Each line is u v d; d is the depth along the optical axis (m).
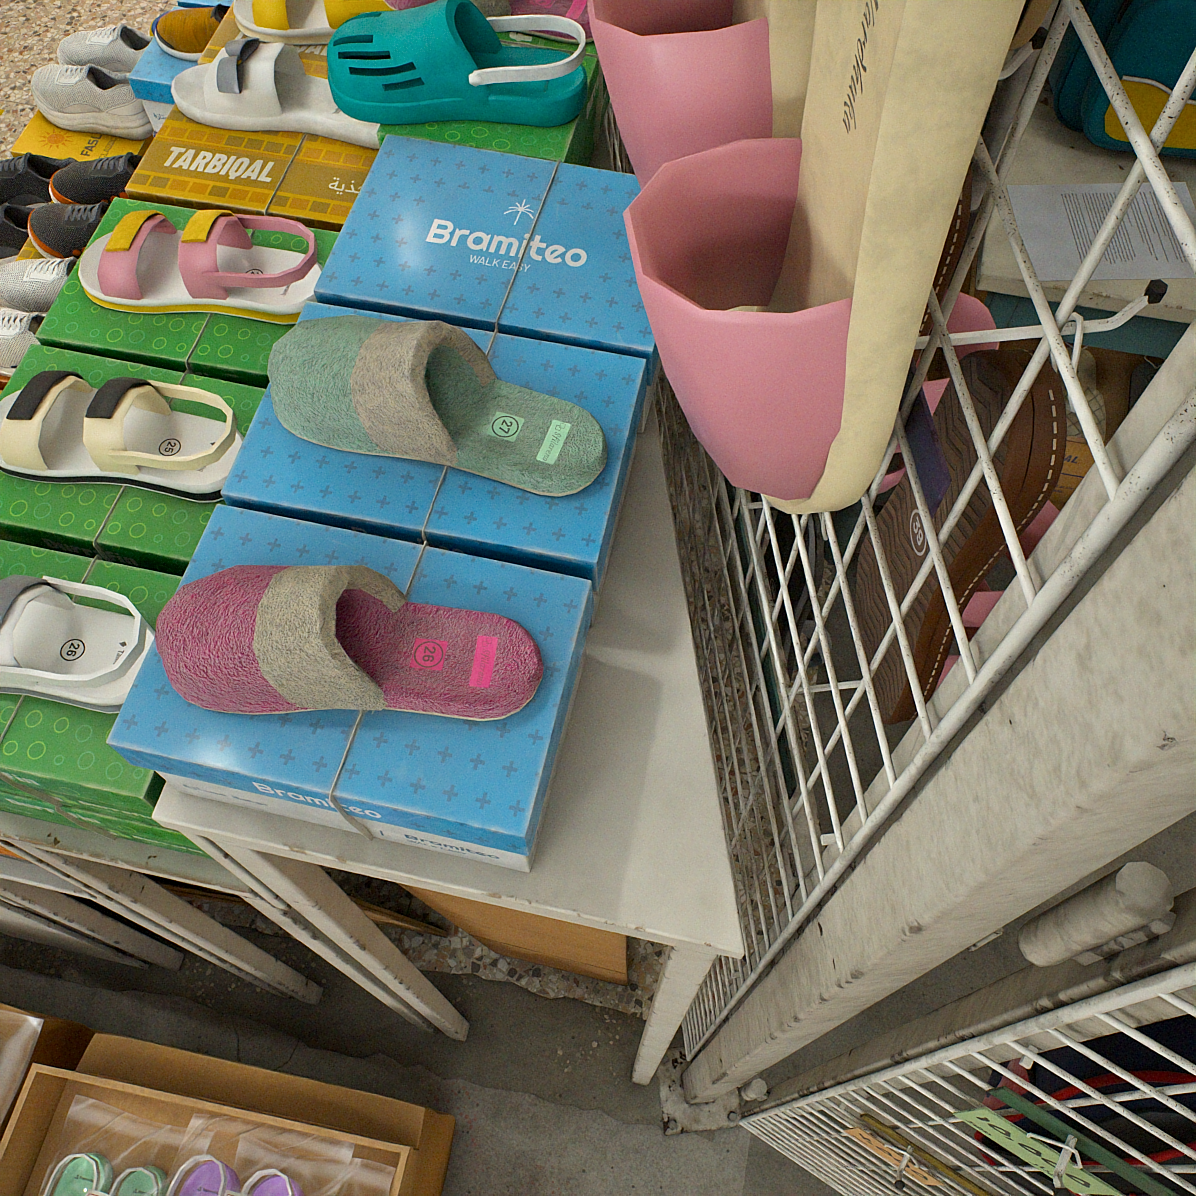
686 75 0.324
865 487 0.325
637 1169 1.489
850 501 0.333
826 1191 1.476
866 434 0.301
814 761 1.754
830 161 0.277
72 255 1.325
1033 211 1.263
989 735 0.310
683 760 0.586
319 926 0.827
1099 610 0.241
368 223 0.653
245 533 0.554
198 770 0.508
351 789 0.492
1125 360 1.811
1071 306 0.249
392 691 0.498
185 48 1.507
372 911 1.162
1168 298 1.203
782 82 0.328
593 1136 1.508
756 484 0.330
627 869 0.559
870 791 0.464
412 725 0.506
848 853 0.486
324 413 0.555
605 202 0.660
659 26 0.378
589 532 0.554
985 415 0.416
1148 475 0.219
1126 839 0.299
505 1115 1.521
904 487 0.515
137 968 1.610
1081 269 0.240
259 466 0.573
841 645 1.848
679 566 0.641
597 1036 1.563
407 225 0.652
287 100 0.827
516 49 0.705
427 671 0.506
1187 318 1.209
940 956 0.466
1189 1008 0.339
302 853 0.566
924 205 0.241
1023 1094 0.704
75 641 0.617
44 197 1.566
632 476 0.669
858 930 0.478
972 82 0.216
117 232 0.727
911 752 0.404
